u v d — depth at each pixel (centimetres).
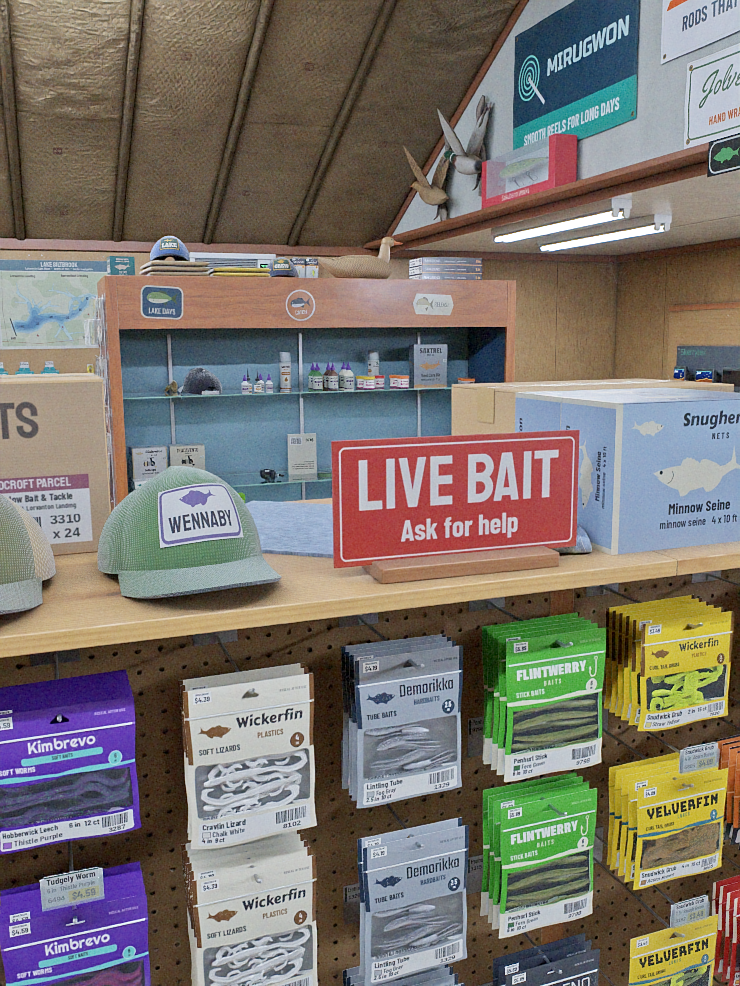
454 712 98.1
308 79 471.1
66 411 100.4
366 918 96.5
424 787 98.3
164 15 415.9
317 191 566.0
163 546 85.4
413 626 113.7
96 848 103.8
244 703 87.8
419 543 93.3
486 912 109.7
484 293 410.3
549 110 426.6
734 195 412.4
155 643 102.5
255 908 92.1
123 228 573.8
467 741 119.3
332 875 115.3
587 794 106.7
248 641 106.3
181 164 520.4
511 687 99.6
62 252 573.3
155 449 390.8
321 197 574.4
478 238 584.2
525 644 99.5
